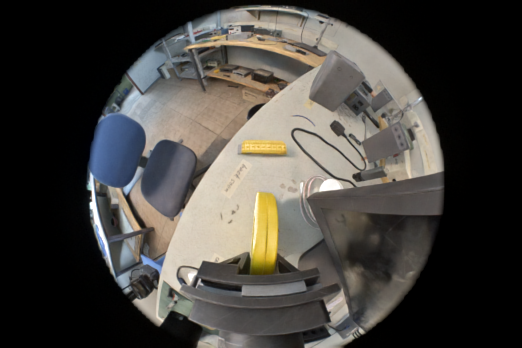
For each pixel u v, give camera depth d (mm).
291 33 328
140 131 322
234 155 214
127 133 230
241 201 206
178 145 516
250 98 1047
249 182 212
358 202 50
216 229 193
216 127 1017
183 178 505
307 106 252
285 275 56
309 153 234
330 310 184
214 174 206
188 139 968
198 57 563
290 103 248
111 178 182
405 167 154
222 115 1041
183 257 173
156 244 769
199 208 194
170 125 957
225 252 189
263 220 94
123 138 213
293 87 261
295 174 224
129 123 215
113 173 194
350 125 269
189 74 938
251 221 203
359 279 62
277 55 674
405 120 255
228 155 213
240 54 769
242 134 222
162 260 313
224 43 315
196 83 1073
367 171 189
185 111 1000
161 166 489
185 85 1051
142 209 791
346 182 238
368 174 187
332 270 194
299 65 705
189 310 134
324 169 227
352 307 80
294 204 216
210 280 51
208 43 299
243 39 324
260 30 312
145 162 485
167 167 494
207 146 984
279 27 282
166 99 987
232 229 197
